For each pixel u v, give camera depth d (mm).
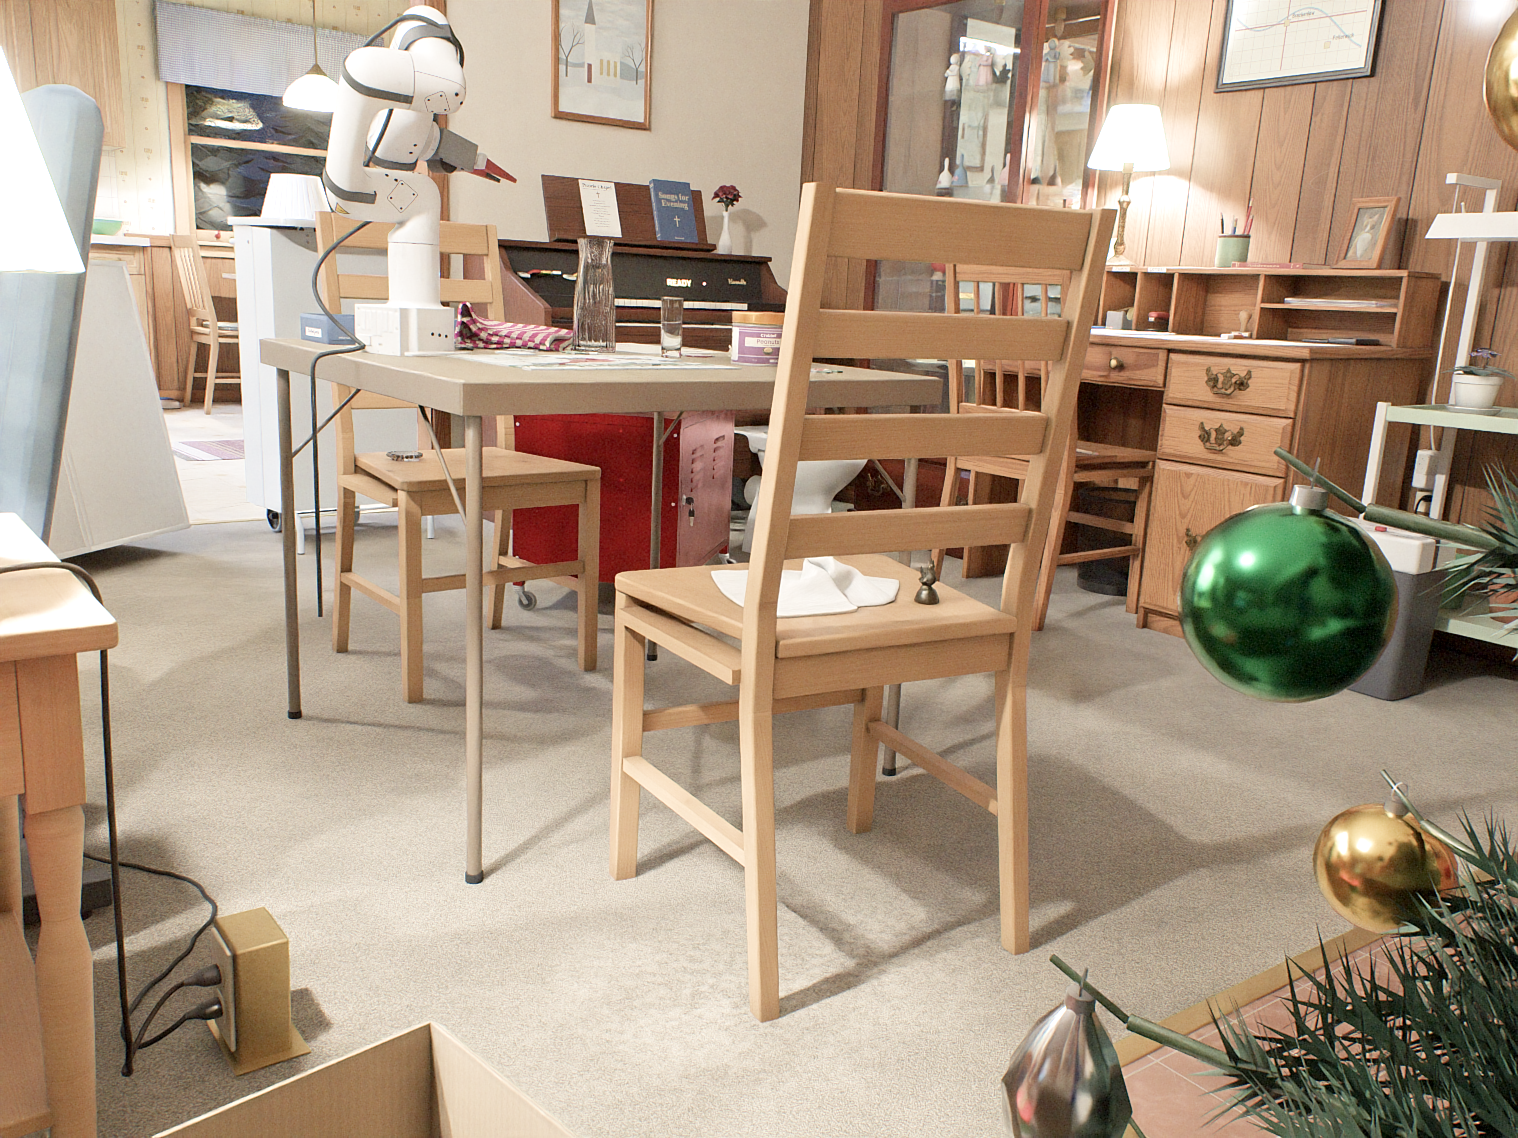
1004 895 1696
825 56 5048
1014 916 1685
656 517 2835
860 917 1771
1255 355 3039
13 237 902
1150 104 3899
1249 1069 419
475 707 1758
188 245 6915
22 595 1018
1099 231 1474
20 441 1469
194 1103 1327
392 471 2545
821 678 1519
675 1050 1448
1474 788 2377
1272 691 398
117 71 6746
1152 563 3329
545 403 1705
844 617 1586
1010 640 1650
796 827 2053
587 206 4456
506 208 4511
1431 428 3260
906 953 1681
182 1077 1368
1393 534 2840
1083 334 1521
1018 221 1427
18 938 1302
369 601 3308
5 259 890
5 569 1059
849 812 2043
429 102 1890
